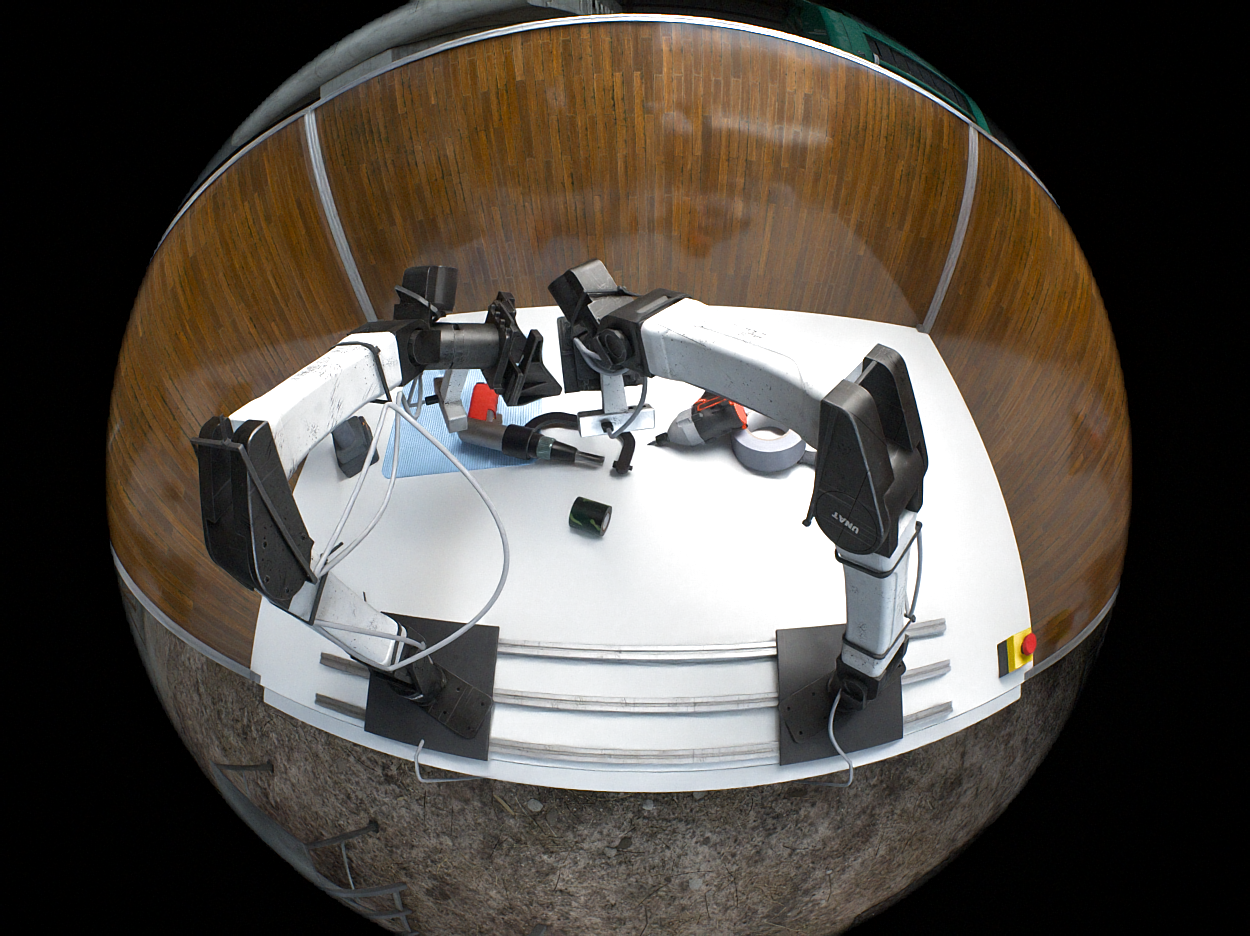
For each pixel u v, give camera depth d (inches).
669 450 31.14
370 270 36.26
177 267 12.30
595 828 43.46
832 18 63.90
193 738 36.33
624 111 25.15
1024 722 39.13
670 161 28.69
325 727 20.45
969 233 26.69
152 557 13.03
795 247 34.08
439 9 30.28
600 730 21.30
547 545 27.54
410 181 29.05
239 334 22.12
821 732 19.38
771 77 20.99
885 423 11.56
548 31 18.45
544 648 23.34
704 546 27.11
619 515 28.52
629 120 25.81
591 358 19.37
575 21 17.30
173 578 15.18
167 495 15.48
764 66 20.20
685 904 35.19
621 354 16.48
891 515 10.81
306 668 22.53
